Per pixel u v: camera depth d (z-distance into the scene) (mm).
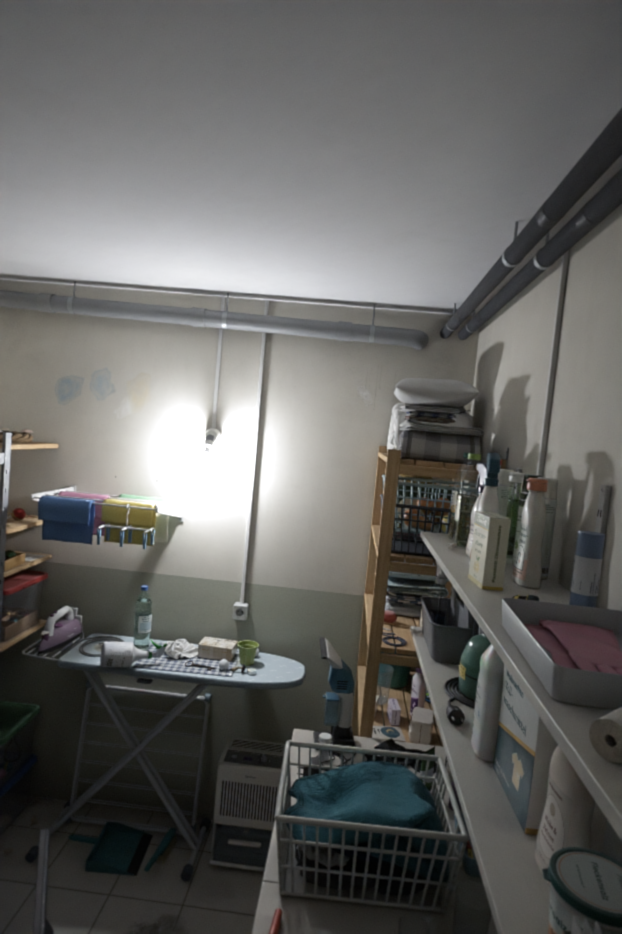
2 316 2703
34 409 2722
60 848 2526
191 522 2708
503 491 1666
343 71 924
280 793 1299
